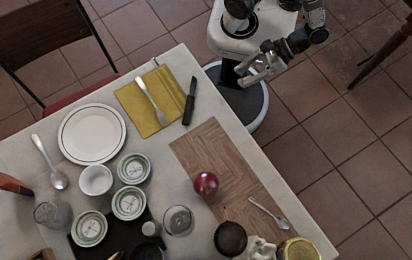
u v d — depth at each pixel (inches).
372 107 74.58
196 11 81.70
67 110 41.72
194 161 39.90
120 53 77.87
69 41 49.86
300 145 71.64
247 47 39.54
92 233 36.89
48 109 53.98
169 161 39.91
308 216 38.20
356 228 66.66
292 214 38.23
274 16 40.82
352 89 75.91
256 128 67.32
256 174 39.57
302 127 72.97
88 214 37.26
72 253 36.68
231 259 36.68
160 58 44.18
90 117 41.20
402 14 81.96
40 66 76.46
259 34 40.03
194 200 38.53
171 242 37.12
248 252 36.43
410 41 79.75
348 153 71.25
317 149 71.43
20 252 36.70
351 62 77.96
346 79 76.62
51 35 47.89
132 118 41.42
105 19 80.58
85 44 78.43
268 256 36.10
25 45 46.98
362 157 71.07
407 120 73.74
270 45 32.62
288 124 73.12
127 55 77.80
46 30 47.00
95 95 42.40
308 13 31.13
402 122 73.63
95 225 37.14
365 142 72.06
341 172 70.02
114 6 81.73
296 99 74.94
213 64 68.48
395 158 71.13
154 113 41.70
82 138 40.37
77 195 38.57
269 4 41.33
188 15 81.31
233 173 39.52
